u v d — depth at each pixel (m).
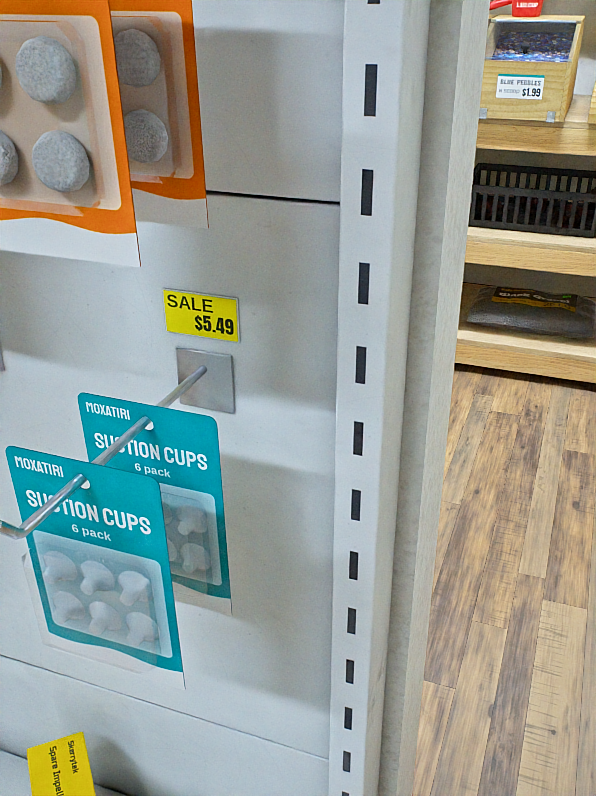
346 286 0.440
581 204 2.585
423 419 0.531
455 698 1.451
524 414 2.350
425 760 1.339
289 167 0.436
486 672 1.503
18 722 0.804
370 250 0.426
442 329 0.527
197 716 0.694
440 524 1.897
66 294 0.531
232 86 0.427
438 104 0.437
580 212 2.398
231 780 0.720
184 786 0.751
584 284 2.881
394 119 0.390
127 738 0.748
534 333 2.564
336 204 0.439
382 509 0.515
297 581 0.577
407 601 0.609
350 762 0.626
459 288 0.573
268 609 0.601
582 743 1.366
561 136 2.164
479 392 2.471
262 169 0.442
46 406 0.586
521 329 2.555
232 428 0.534
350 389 0.470
